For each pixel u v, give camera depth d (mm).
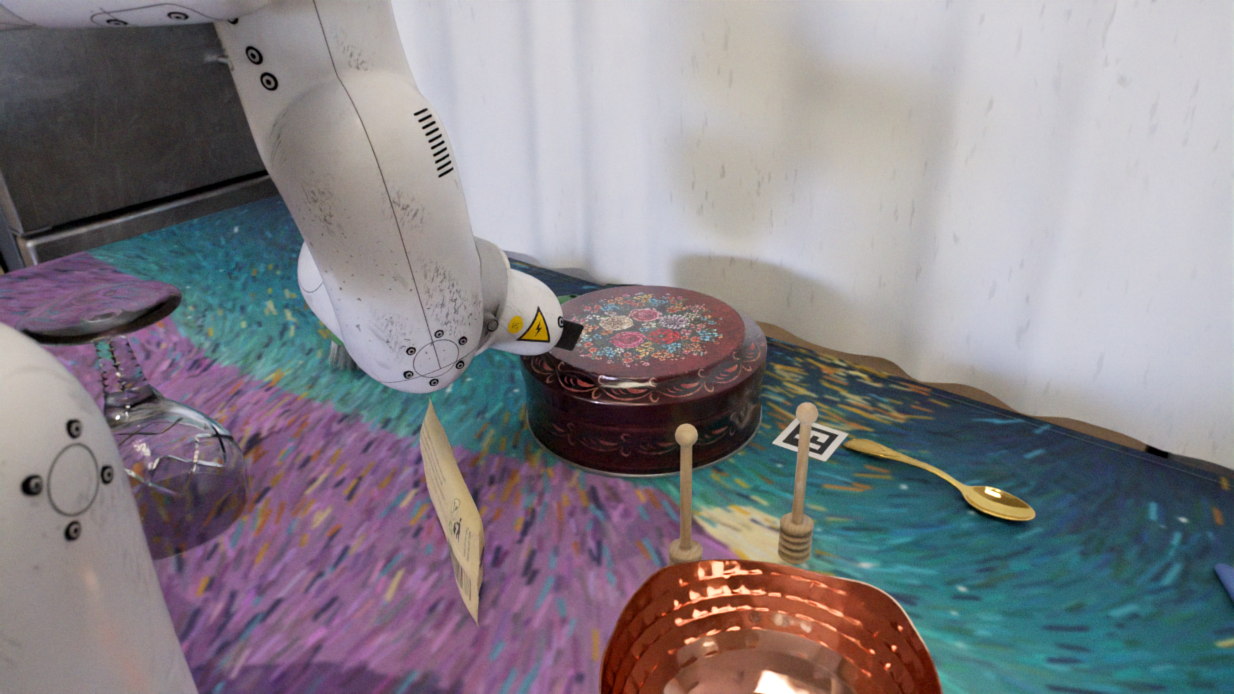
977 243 652
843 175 696
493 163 962
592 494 594
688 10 725
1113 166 570
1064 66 569
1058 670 450
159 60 1501
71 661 190
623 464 604
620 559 535
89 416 193
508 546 549
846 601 429
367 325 416
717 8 712
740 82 730
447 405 704
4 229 1471
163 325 854
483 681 454
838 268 733
